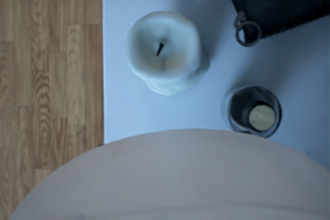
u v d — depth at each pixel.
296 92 0.324
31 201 0.065
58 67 1.108
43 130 1.123
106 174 0.060
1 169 1.143
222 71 0.329
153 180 0.055
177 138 0.069
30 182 1.136
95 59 1.096
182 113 0.334
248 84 0.327
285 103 0.325
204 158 0.060
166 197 0.050
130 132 0.340
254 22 0.301
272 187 0.053
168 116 0.336
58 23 1.101
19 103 1.126
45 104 1.118
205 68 0.308
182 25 0.219
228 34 0.327
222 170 0.057
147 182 0.055
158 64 0.225
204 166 0.058
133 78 0.337
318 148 0.324
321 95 0.322
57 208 0.056
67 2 1.095
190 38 0.220
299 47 0.321
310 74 0.322
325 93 0.321
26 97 1.123
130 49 0.221
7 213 1.148
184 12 0.329
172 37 0.226
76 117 1.111
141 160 0.062
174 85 0.278
